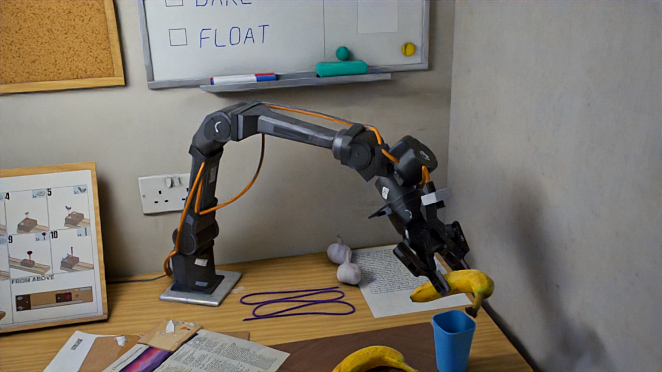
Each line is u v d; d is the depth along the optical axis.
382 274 1.446
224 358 1.166
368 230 1.575
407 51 1.412
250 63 1.361
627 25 0.866
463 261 1.052
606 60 0.918
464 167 1.458
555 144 1.073
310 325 1.266
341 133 1.103
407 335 1.225
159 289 1.410
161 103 1.360
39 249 1.296
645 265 0.880
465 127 1.430
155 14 1.286
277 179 1.477
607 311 0.976
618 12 0.882
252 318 1.289
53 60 1.273
